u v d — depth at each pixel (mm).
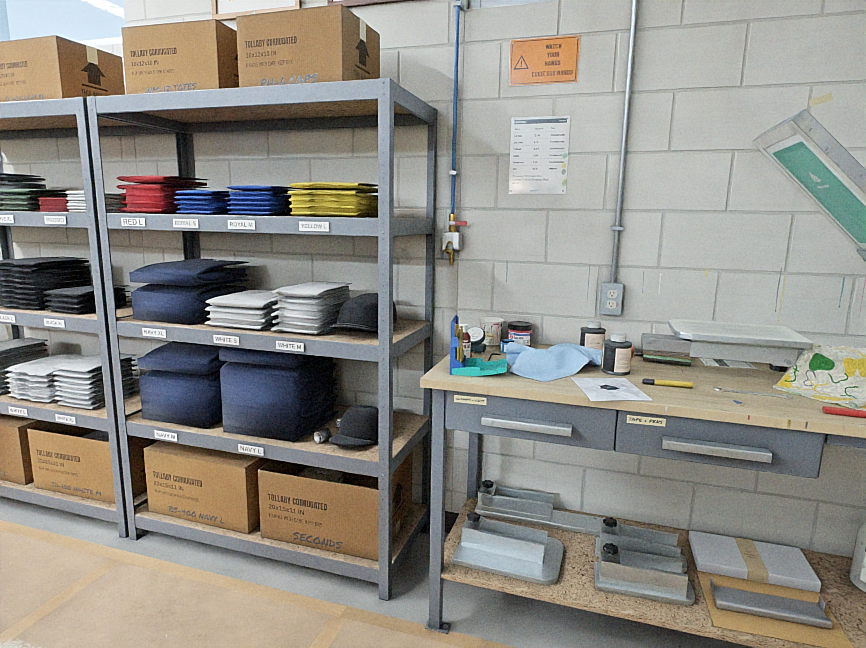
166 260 2642
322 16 1768
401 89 1757
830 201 1599
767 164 1823
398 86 1731
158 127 2318
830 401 1499
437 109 2121
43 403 2425
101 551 2253
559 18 1937
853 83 1717
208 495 2217
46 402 2439
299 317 1951
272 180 2392
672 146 1899
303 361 2063
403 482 2235
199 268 2131
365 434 2029
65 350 2952
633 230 1984
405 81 2140
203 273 2145
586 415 1554
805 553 1958
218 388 2216
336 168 2292
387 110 1671
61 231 2812
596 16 1899
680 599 1681
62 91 2140
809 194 1701
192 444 2147
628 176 1958
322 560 2054
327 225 1798
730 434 1446
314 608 1948
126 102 1957
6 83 2221
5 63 2204
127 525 2354
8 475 2568
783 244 1850
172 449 2283
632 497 2158
